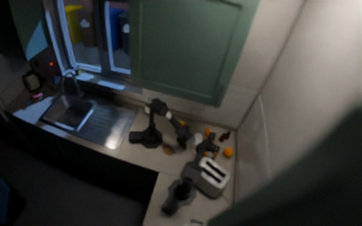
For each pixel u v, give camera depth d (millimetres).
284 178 264
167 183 1263
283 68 1001
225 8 714
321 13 636
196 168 923
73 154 1730
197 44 874
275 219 255
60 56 1588
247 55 1160
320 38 642
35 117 1440
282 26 953
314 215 174
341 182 151
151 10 790
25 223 1412
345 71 470
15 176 1746
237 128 1670
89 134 1441
